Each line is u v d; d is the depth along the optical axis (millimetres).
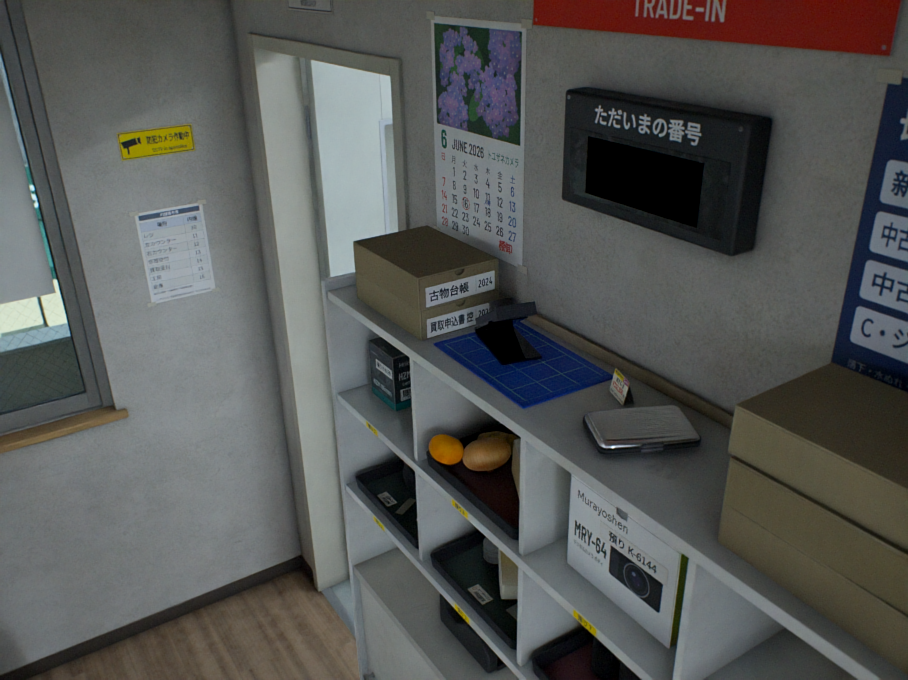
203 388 2846
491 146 1506
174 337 2722
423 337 1467
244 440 3010
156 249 2584
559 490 1296
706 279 1155
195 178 2569
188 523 3011
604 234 1310
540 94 1354
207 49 2450
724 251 1058
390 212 2989
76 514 2765
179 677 2875
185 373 2790
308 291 2728
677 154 1081
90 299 2540
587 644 1448
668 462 1105
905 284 912
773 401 884
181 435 2866
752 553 912
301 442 2934
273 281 2757
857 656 799
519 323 1518
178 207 2573
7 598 2742
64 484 2704
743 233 1046
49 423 2640
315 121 2486
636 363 1324
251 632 3056
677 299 1212
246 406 2963
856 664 793
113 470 2778
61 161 2349
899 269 914
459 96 1552
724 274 1125
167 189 2536
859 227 941
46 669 2914
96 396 2706
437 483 1491
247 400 2956
